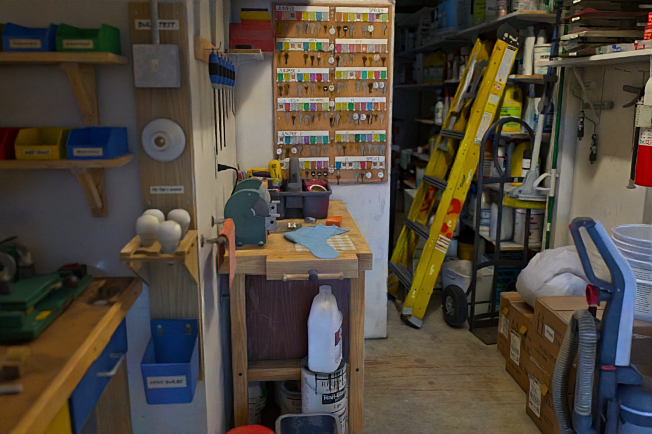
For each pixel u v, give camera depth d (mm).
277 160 2745
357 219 3071
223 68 1876
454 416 2463
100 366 1275
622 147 2658
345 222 2495
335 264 1944
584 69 2979
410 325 3433
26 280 1262
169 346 1610
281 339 2249
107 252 1567
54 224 1538
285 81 2875
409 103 6472
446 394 2644
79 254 1562
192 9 1540
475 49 3517
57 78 1459
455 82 4351
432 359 2993
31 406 896
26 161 1338
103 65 1461
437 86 5262
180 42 1447
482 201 3736
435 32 4746
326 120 2934
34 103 1467
